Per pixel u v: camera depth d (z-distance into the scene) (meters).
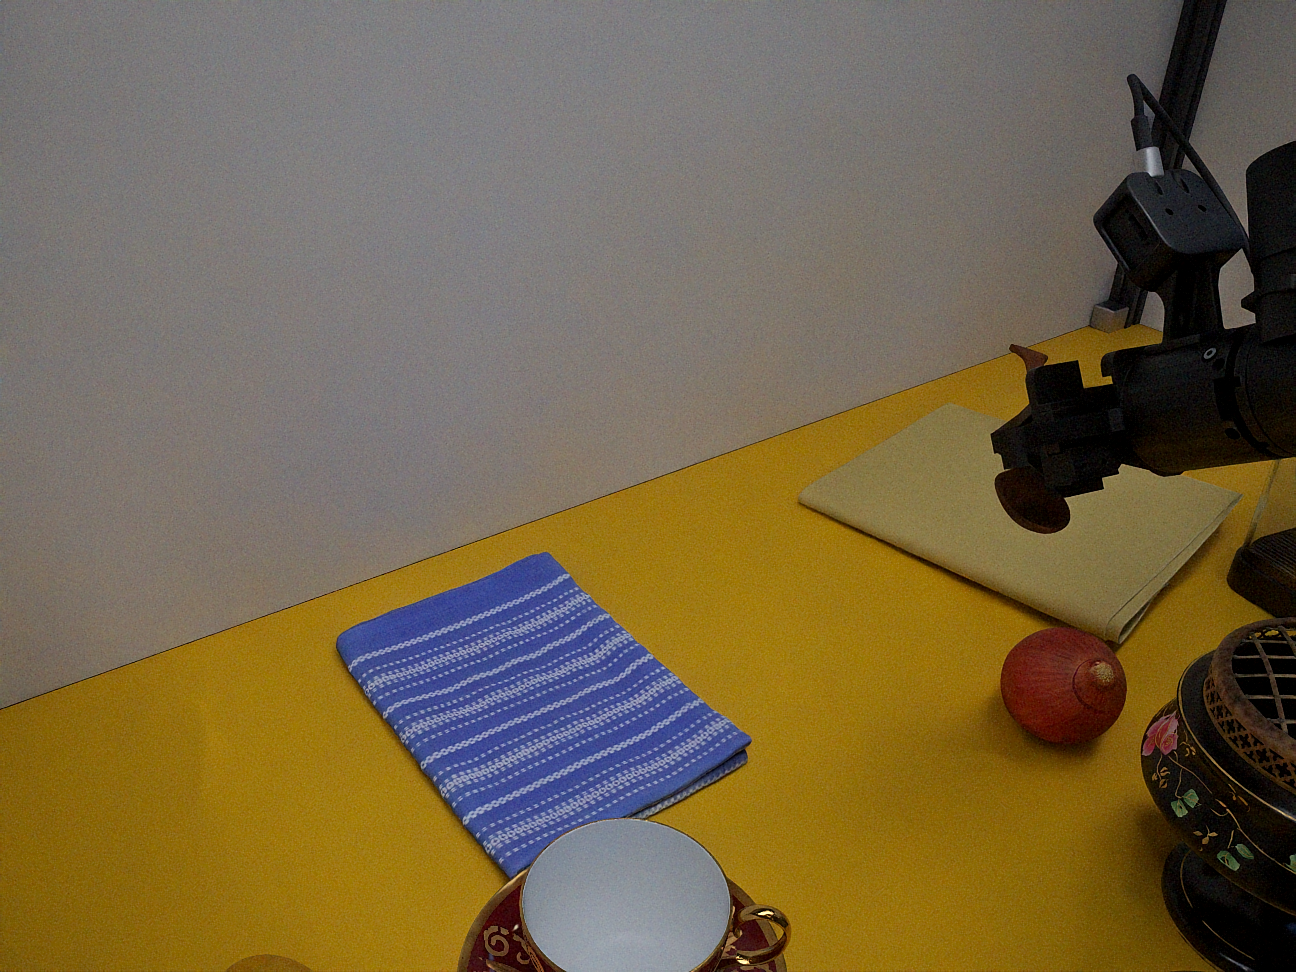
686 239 0.893
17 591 0.683
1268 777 0.513
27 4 0.564
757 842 0.641
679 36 0.809
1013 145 1.100
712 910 0.540
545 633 0.776
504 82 0.741
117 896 0.592
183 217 0.652
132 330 0.661
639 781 0.661
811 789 0.677
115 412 0.674
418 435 0.815
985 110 1.052
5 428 0.640
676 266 0.899
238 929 0.578
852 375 1.095
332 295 0.729
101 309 0.645
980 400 1.146
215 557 0.755
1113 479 0.943
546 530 0.908
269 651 0.766
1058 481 0.523
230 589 0.772
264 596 0.791
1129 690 0.768
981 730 0.728
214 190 0.656
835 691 0.755
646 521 0.925
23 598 0.687
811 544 0.906
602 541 0.898
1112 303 1.321
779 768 0.691
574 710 0.712
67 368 0.647
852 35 0.911
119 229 0.633
